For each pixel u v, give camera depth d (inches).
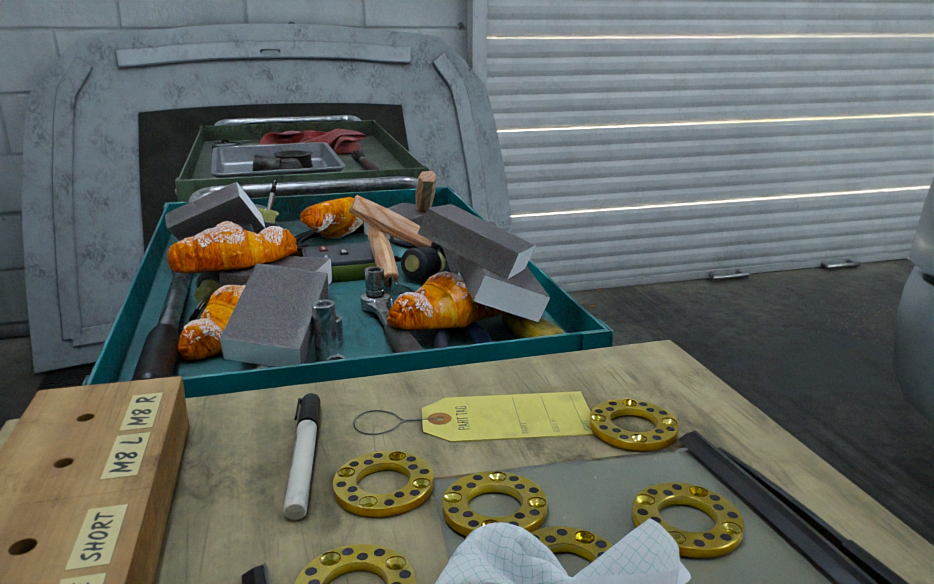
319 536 16.06
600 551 15.24
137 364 25.18
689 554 15.35
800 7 122.04
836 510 16.96
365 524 16.44
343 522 16.50
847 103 130.42
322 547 15.73
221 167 61.26
